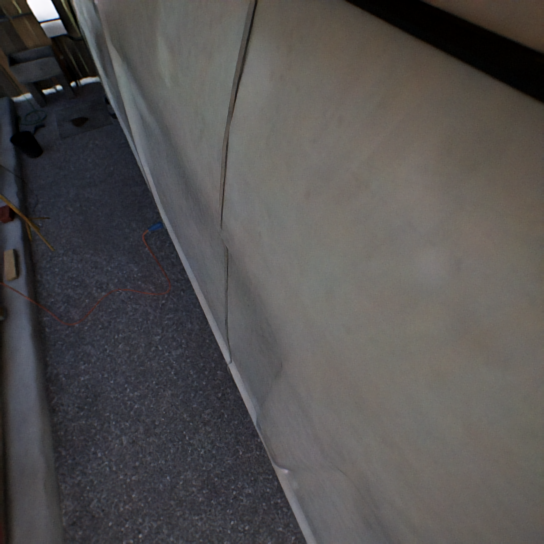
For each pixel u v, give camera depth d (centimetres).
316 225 22.0
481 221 13.1
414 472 20.1
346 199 19.2
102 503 196.0
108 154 391.7
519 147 11.5
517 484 13.9
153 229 201.0
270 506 193.1
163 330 258.5
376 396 21.4
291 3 20.0
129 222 326.8
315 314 25.7
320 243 22.1
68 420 223.5
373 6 14.7
